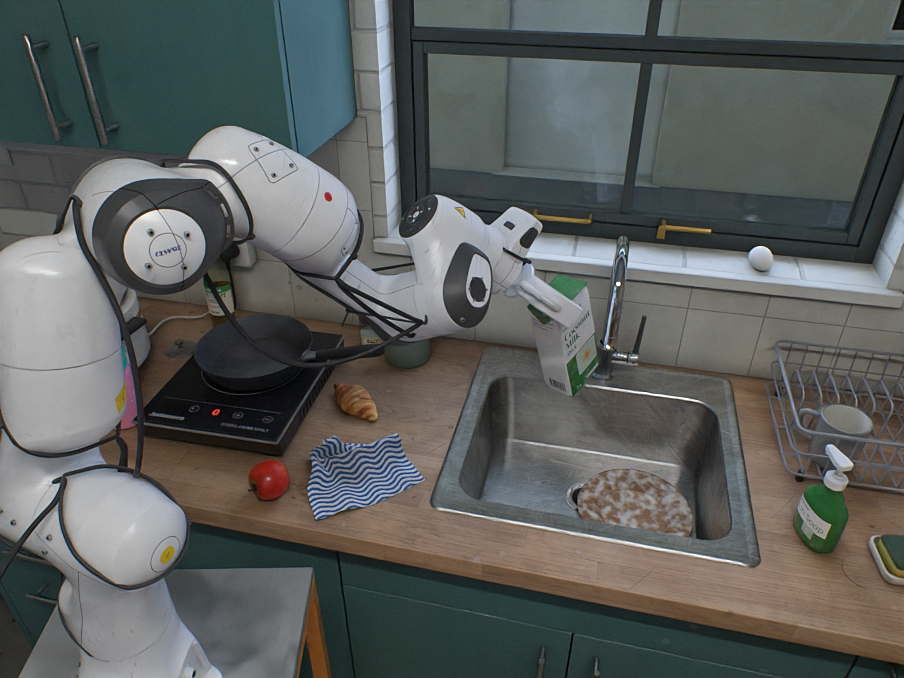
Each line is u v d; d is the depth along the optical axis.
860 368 1.415
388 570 1.212
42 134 1.229
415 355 1.499
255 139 0.684
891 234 1.328
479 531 1.134
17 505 0.701
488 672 1.307
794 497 1.194
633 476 1.452
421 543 1.113
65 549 0.677
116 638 0.786
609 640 1.174
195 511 1.186
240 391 1.355
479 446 1.396
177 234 0.592
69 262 0.620
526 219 0.977
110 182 0.615
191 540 1.306
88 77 1.100
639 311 1.465
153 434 1.309
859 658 1.051
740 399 1.422
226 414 1.296
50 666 0.950
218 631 0.994
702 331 1.455
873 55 1.214
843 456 1.042
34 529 0.694
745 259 1.425
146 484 0.729
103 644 0.787
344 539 1.129
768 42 1.242
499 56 1.363
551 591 1.076
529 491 1.439
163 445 1.310
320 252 0.741
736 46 1.257
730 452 1.286
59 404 0.642
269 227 0.700
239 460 1.276
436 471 1.250
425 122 1.476
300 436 1.331
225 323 1.474
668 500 1.398
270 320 1.503
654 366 1.520
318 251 0.739
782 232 1.415
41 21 1.113
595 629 1.163
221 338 1.465
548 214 1.514
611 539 1.115
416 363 1.512
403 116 1.470
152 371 1.510
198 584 1.061
